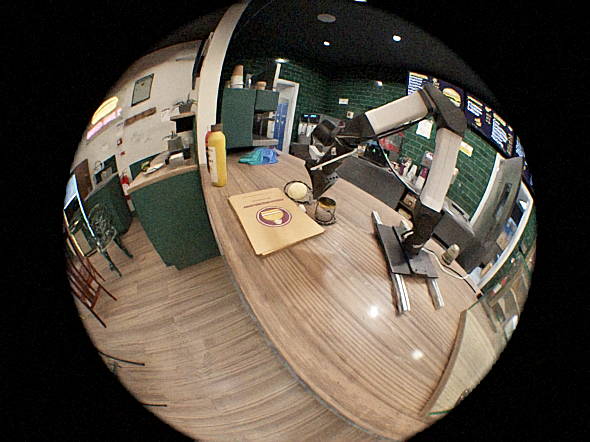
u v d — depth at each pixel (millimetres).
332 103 2331
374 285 286
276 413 378
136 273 848
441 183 216
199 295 973
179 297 893
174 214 819
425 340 171
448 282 298
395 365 144
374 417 60
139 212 594
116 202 867
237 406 365
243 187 544
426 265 314
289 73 1601
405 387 98
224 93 600
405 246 340
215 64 349
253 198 458
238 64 1075
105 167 556
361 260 341
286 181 639
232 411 313
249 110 797
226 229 353
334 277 294
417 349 159
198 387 385
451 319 195
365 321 221
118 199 922
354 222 466
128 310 528
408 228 468
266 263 297
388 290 278
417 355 148
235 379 546
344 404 97
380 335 197
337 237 395
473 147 722
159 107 836
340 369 151
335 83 2004
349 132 283
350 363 159
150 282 866
